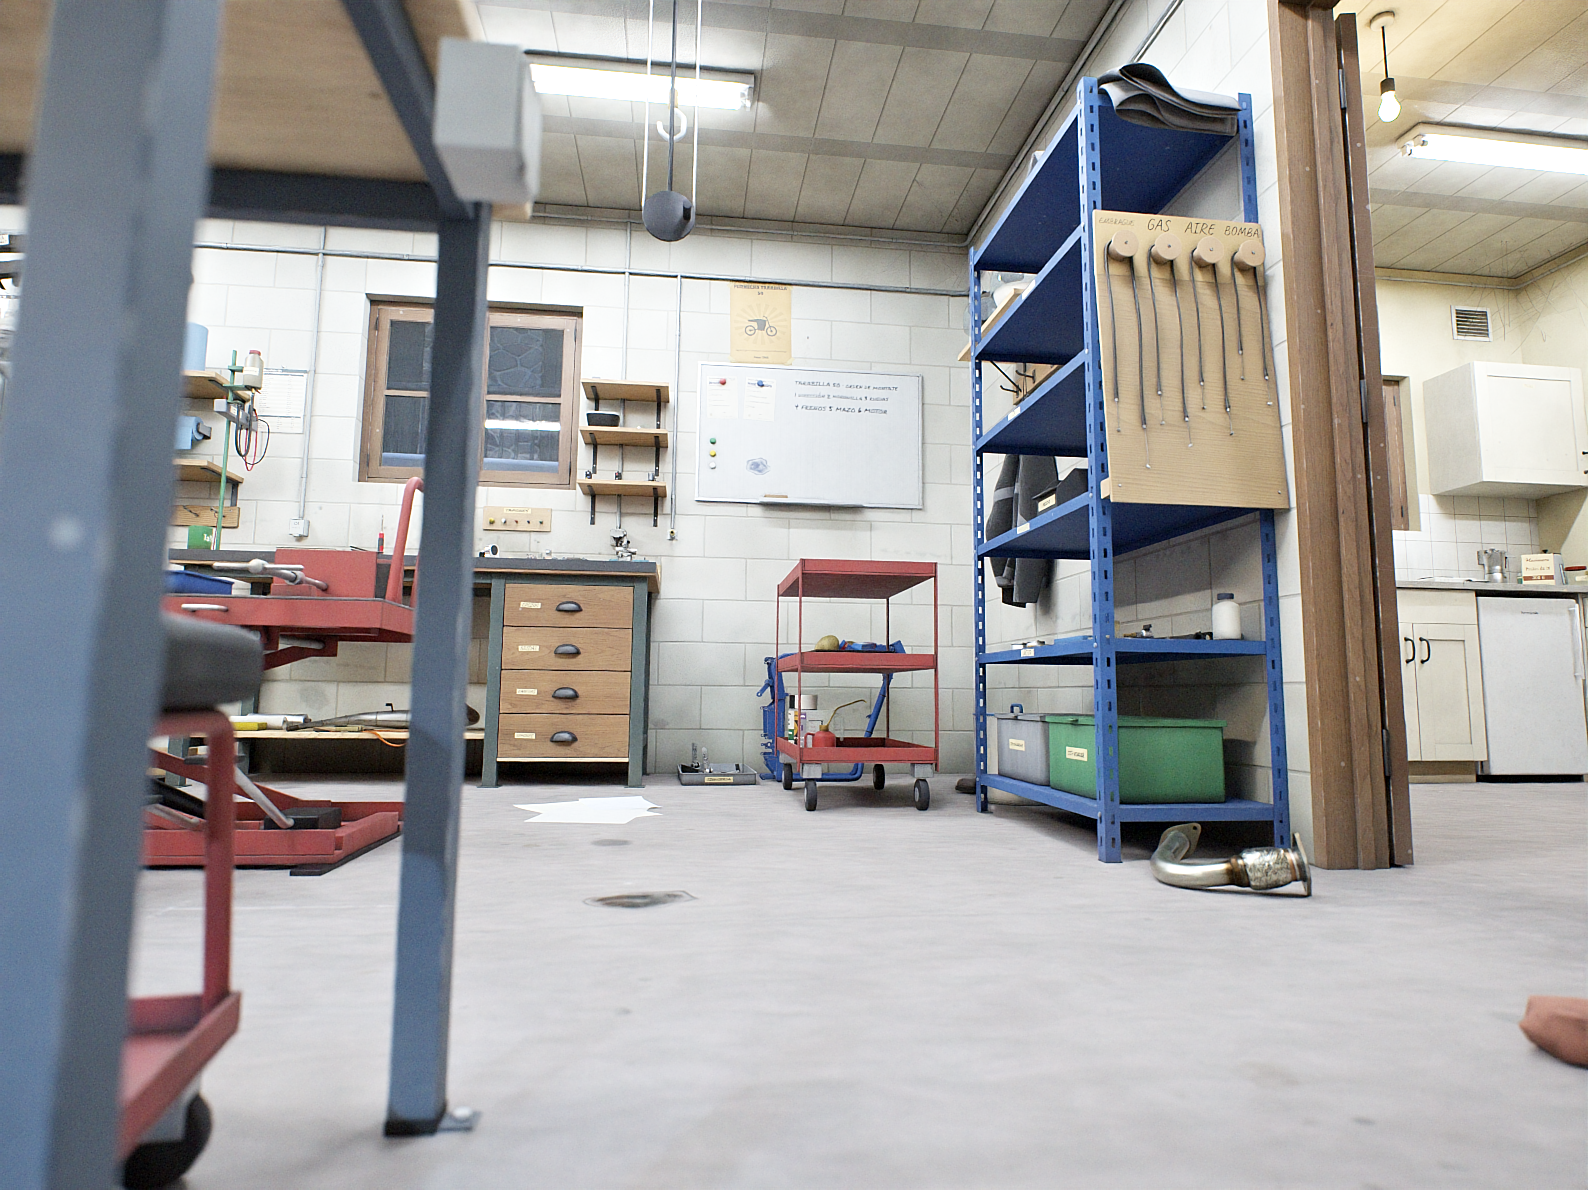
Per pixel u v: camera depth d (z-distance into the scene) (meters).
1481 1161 0.710
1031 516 3.418
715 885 1.724
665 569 4.220
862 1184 0.672
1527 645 4.096
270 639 1.930
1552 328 4.758
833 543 4.333
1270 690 2.088
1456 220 4.385
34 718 0.293
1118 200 2.684
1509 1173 0.692
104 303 0.310
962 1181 0.678
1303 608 2.033
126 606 0.313
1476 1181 0.680
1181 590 2.537
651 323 4.345
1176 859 1.842
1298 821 2.031
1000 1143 0.736
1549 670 4.096
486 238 0.845
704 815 2.717
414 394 4.239
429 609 0.784
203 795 3.057
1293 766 2.053
